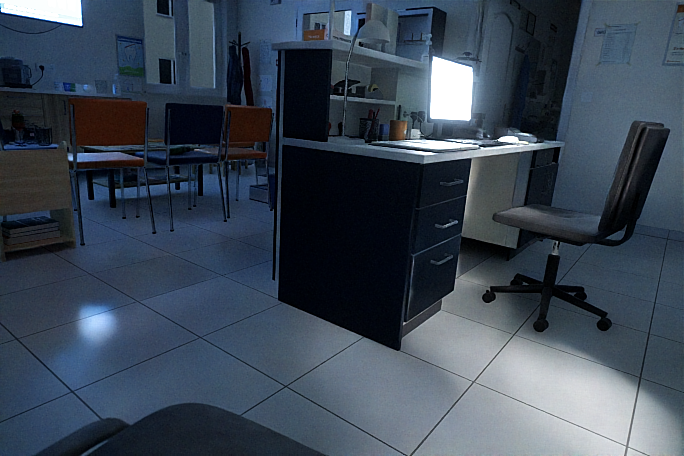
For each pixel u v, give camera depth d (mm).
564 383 1537
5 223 2410
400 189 1547
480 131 2552
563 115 3961
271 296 2079
